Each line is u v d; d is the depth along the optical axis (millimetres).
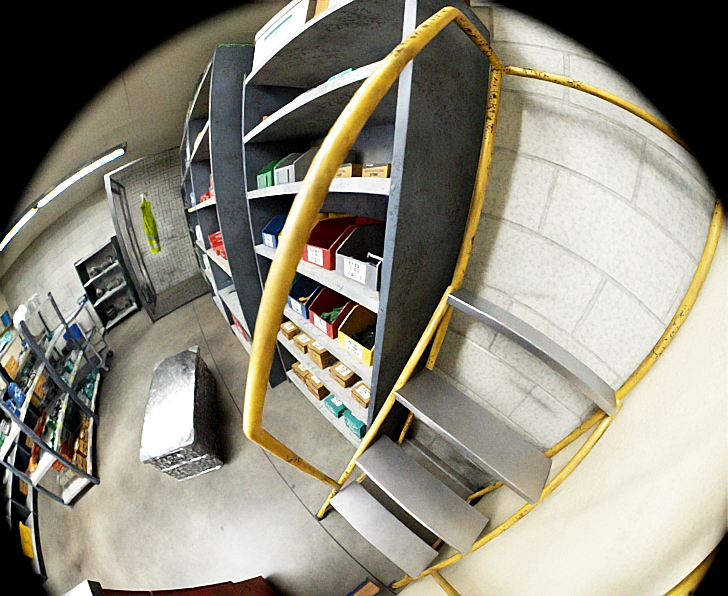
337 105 264
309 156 432
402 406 1016
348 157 507
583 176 190
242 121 369
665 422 137
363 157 539
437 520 570
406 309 524
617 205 166
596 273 299
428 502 612
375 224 584
